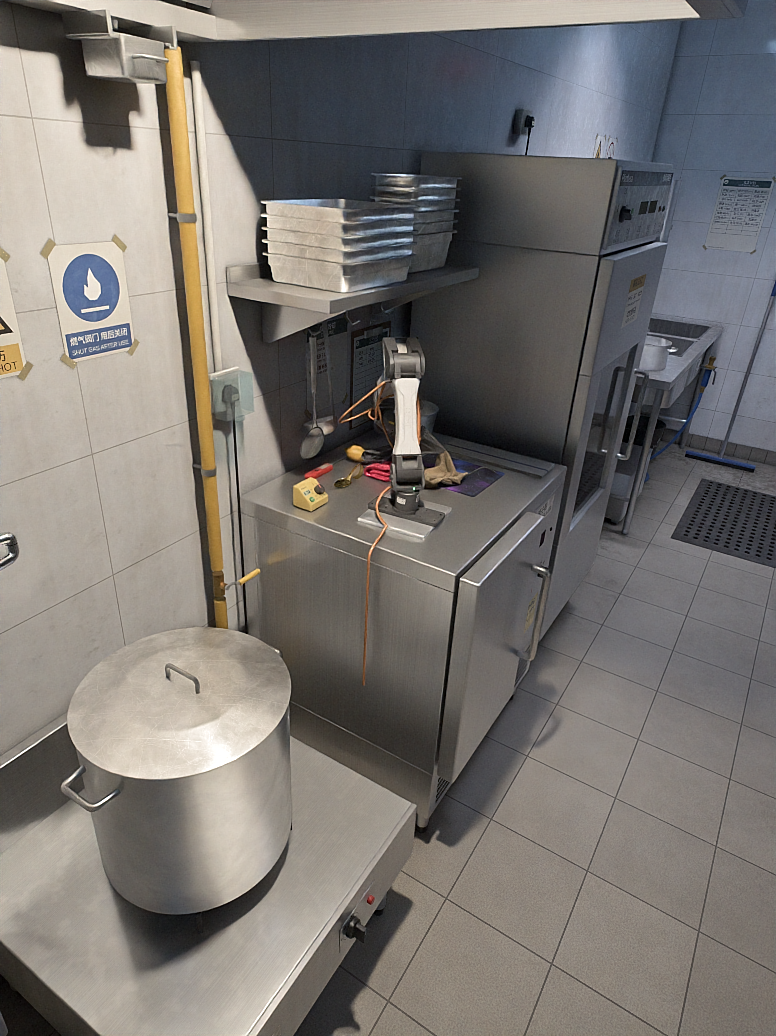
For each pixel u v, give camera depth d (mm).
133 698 1249
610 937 1770
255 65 1475
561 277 1979
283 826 1397
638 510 4009
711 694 2614
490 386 2232
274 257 1577
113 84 1219
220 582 1781
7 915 1353
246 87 1471
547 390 2132
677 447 4970
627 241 2066
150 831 1186
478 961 1700
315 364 1781
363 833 1549
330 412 2102
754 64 3992
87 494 1421
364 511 1775
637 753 2330
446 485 1938
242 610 2009
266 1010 1225
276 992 1251
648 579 3331
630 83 3623
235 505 1841
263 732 1215
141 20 1138
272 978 1272
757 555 3588
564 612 3048
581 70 3009
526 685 2605
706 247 4460
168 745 1164
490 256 2067
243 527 1856
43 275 1209
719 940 1779
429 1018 1583
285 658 1982
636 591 3230
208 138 1424
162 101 1310
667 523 3877
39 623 1413
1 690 1383
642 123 4017
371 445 2188
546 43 2640
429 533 1687
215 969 1281
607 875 1923
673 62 4189
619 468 3751
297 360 1889
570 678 2654
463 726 1722
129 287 1364
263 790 1265
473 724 1802
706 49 4082
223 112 1438
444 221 1879
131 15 1122
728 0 792
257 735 1207
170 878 1247
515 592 1779
